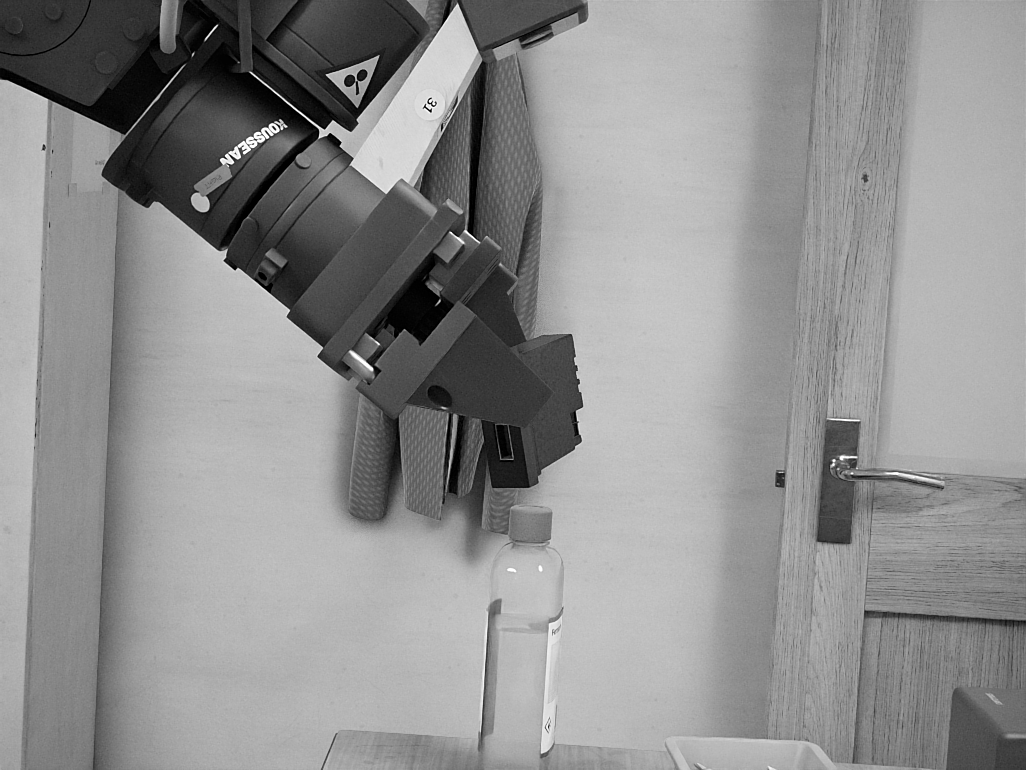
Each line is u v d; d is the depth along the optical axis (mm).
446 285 782
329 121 812
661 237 2881
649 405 2903
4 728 2554
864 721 2732
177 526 2935
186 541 2936
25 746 2571
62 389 2636
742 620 2927
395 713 2952
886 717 2731
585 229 2882
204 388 2916
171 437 2923
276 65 793
